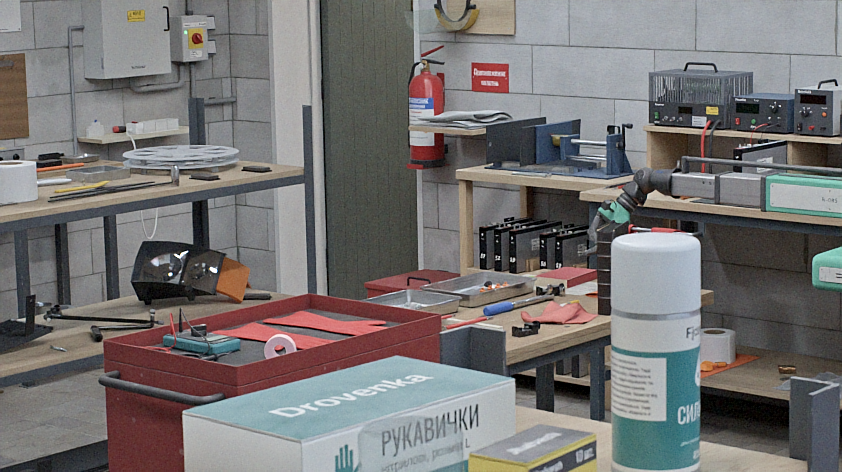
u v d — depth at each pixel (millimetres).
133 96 8557
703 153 6947
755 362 7026
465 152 8116
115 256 8054
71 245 8369
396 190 9566
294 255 9013
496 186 8030
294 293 9037
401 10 9487
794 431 1415
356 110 9223
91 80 8369
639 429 1363
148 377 4314
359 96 9236
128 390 4261
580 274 5496
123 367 4368
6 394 7674
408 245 9695
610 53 7556
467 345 1610
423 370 1431
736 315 7337
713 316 7405
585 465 1258
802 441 1412
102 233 8495
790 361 7032
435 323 4605
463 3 7990
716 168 7306
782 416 7118
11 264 8134
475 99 8038
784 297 7187
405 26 9527
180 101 8771
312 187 6221
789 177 4991
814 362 7009
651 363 1352
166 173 6133
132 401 4363
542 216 7890
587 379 7314
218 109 8954
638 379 1357
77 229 8386
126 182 5938
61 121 8265
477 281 5471
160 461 4327
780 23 7040
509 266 7483
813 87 6776
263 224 8987
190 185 5844
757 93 7022
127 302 6280
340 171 9148
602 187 7098
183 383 4238
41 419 7271
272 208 8934
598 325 4948
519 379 7766
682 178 5205
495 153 7520
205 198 5874
